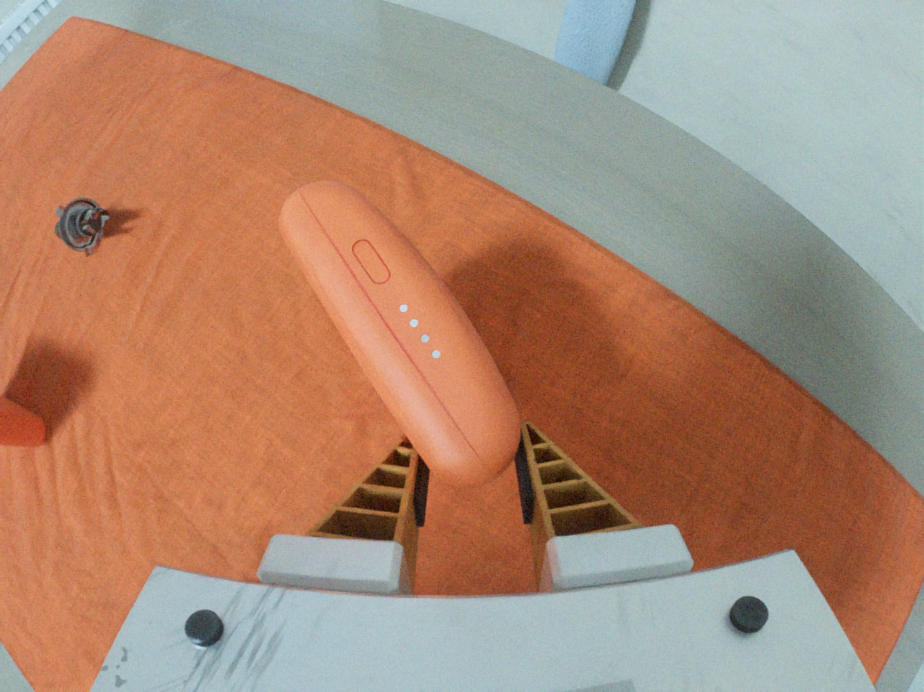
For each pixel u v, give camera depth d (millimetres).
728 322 244
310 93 291
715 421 228
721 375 235
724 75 367
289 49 307
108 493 215
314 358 238
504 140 276
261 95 291
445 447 93
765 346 240
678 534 73
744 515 214
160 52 320
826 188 383
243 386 234
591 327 242
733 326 244
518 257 253
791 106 338
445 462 93
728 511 215
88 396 231
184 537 211
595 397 232
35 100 324
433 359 98
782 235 261
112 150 285
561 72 295
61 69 336
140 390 232
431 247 254
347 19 316
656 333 241
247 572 207
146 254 256
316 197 108
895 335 243
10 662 169
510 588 207
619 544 72
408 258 105
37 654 176
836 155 340
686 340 240
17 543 200
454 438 93
